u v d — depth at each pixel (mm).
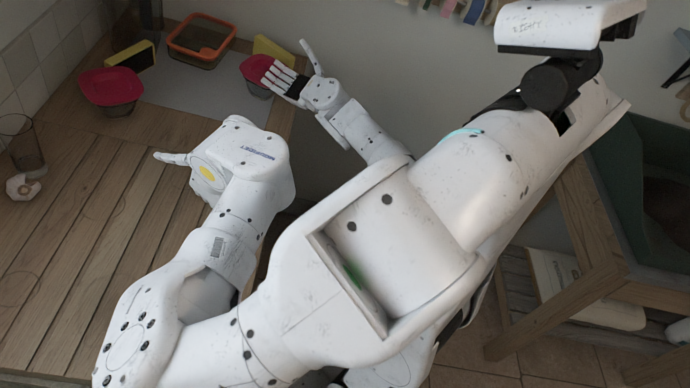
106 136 1068
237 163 563
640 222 1346
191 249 502
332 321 346
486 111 471
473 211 382
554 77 408
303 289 349
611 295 1438
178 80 1258
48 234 877
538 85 422
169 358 385
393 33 1427
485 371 1928
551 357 2063
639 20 436
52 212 908
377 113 1683
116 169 1016
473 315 825
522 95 437
